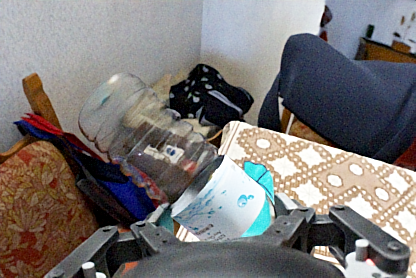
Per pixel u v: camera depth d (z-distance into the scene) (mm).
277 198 157
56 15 562
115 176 600
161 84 1179
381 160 837
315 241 117
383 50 2178
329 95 806
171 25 1197
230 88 1099
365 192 575
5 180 377
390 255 66
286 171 626
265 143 712
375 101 750
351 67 764
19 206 397
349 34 2534
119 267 120
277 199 157
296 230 93
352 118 809
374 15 2293
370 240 79
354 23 2440
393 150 805
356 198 559
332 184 595
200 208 140
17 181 395
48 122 504
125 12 831
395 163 1795
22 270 406
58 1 551
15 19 455
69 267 85
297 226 95
